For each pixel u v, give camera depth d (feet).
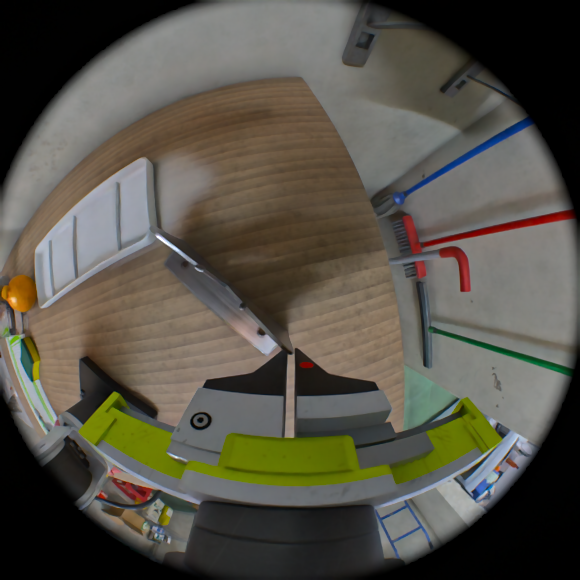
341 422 0.181
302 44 0.327
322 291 0.571
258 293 0.556
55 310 0.473
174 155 0.508
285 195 0.549
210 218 0.534
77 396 0.496
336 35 0.263
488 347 1.145
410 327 2.936
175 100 0.486
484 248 1.186
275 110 0.528
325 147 0.551
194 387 0.552
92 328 0.505
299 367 0.308
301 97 0.531
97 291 0.503
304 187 0.552
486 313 1.293
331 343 0.581
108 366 0.517
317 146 0.549
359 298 0.582
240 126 0.522
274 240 0.553
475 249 1.314
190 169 0.518
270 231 0.551
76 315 0.493
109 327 0.514
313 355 0.578
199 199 0.527
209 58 0.323
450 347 1.957
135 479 0.538
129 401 0.487
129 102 0.353
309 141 0.545
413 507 2.121
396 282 3.103
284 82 0.520
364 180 2.106
